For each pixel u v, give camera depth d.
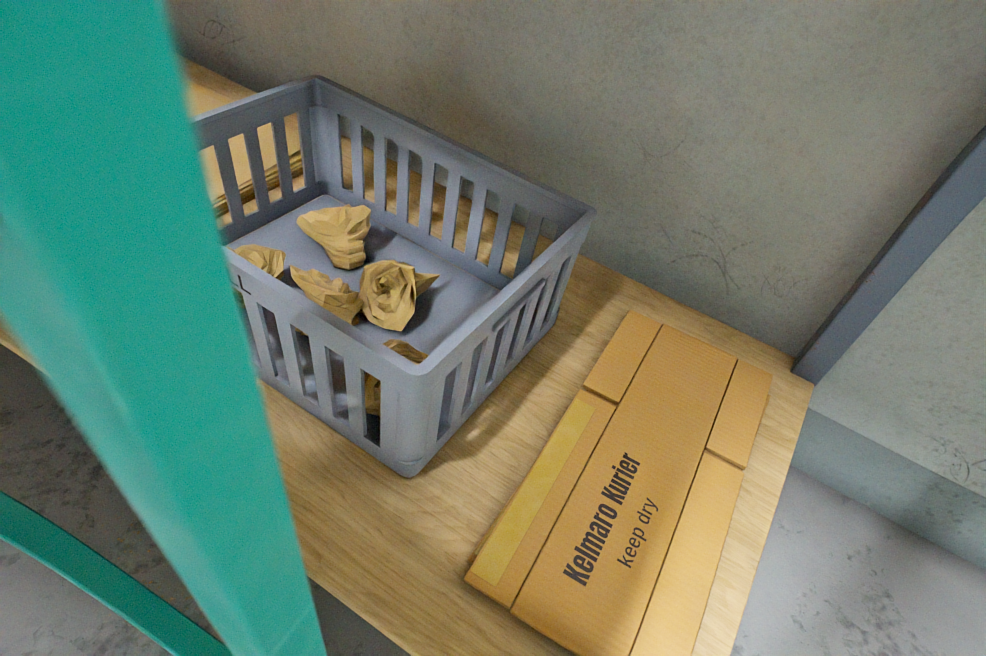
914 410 0.752
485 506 0.544
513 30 0.739
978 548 0.824
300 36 0.930
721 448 0.618
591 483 0.562
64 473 0.724
